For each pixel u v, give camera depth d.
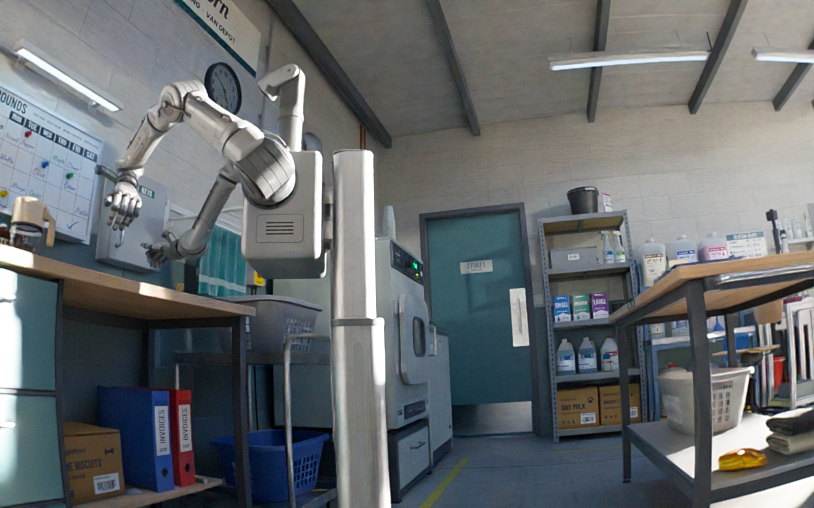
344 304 1.031
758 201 3.914
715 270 1.067
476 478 2.638
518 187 4.541
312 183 1.039
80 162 1.443
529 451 3.339
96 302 1.246
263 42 2.815
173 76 1.984
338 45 3.429
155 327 1.677
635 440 1.902
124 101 1.680
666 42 3.351
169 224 1.896
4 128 1.101
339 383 0.984
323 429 2.508
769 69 3.488
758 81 3.714
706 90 3.784
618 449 3.010
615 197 4.289
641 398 3.827
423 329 2.831
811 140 3.840
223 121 0.938
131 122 1.723
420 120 4.654
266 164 0.906
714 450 1.341
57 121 1.328
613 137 4.405
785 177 3.870
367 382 0.986
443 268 4.659
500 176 4.604
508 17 3.173
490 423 4.245
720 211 4.003
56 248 1.337
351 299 1.035
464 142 4.769
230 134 0.922
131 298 1.176
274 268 1.094
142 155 1.131
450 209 4.659
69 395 1.308
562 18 3.166
